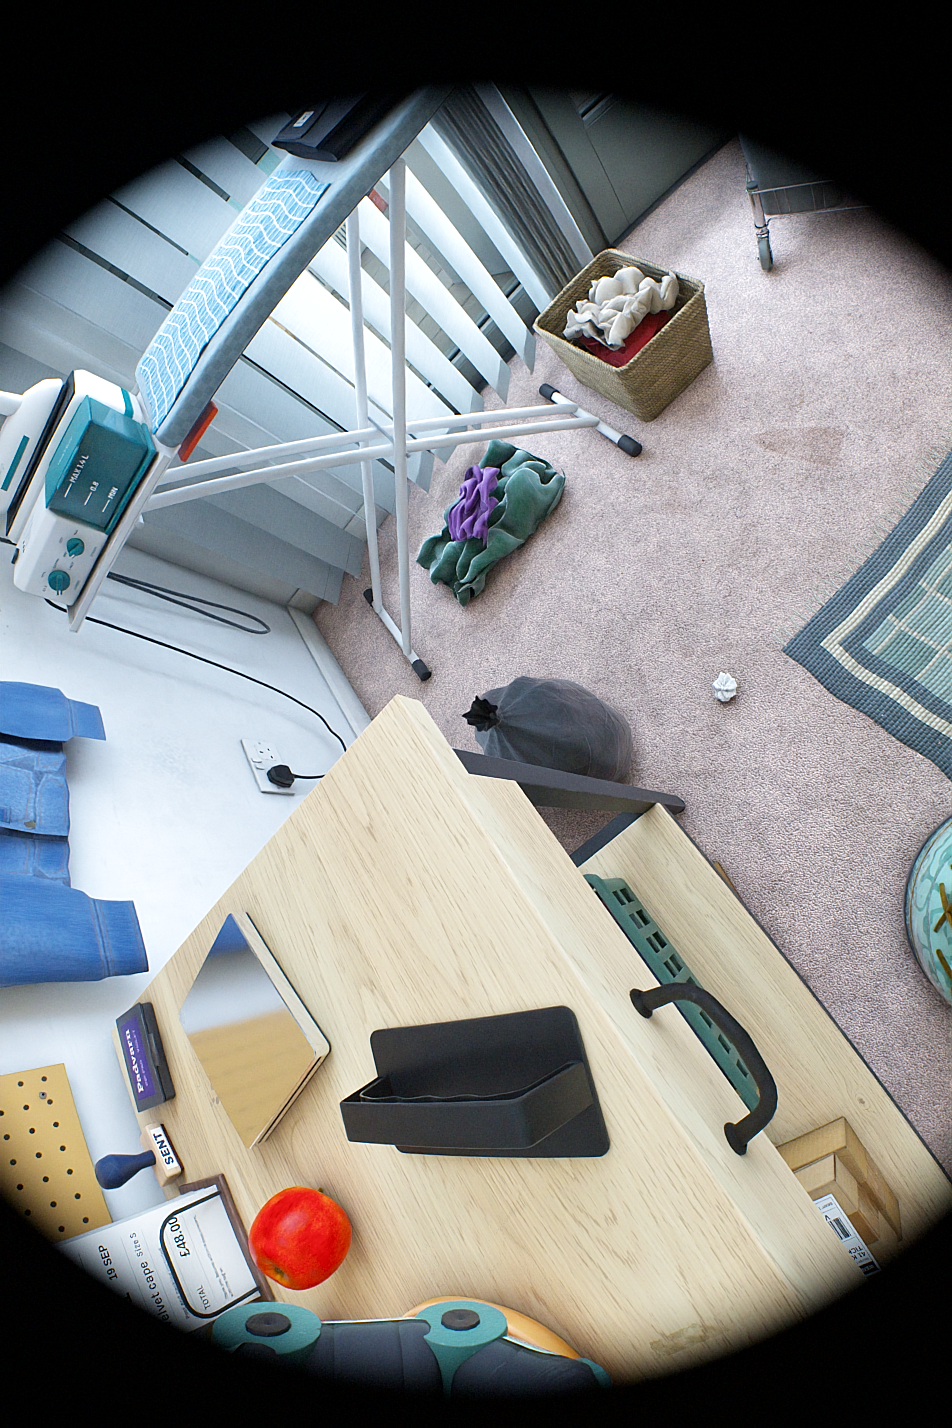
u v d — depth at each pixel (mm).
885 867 870
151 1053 458
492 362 1372
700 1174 219
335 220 590
